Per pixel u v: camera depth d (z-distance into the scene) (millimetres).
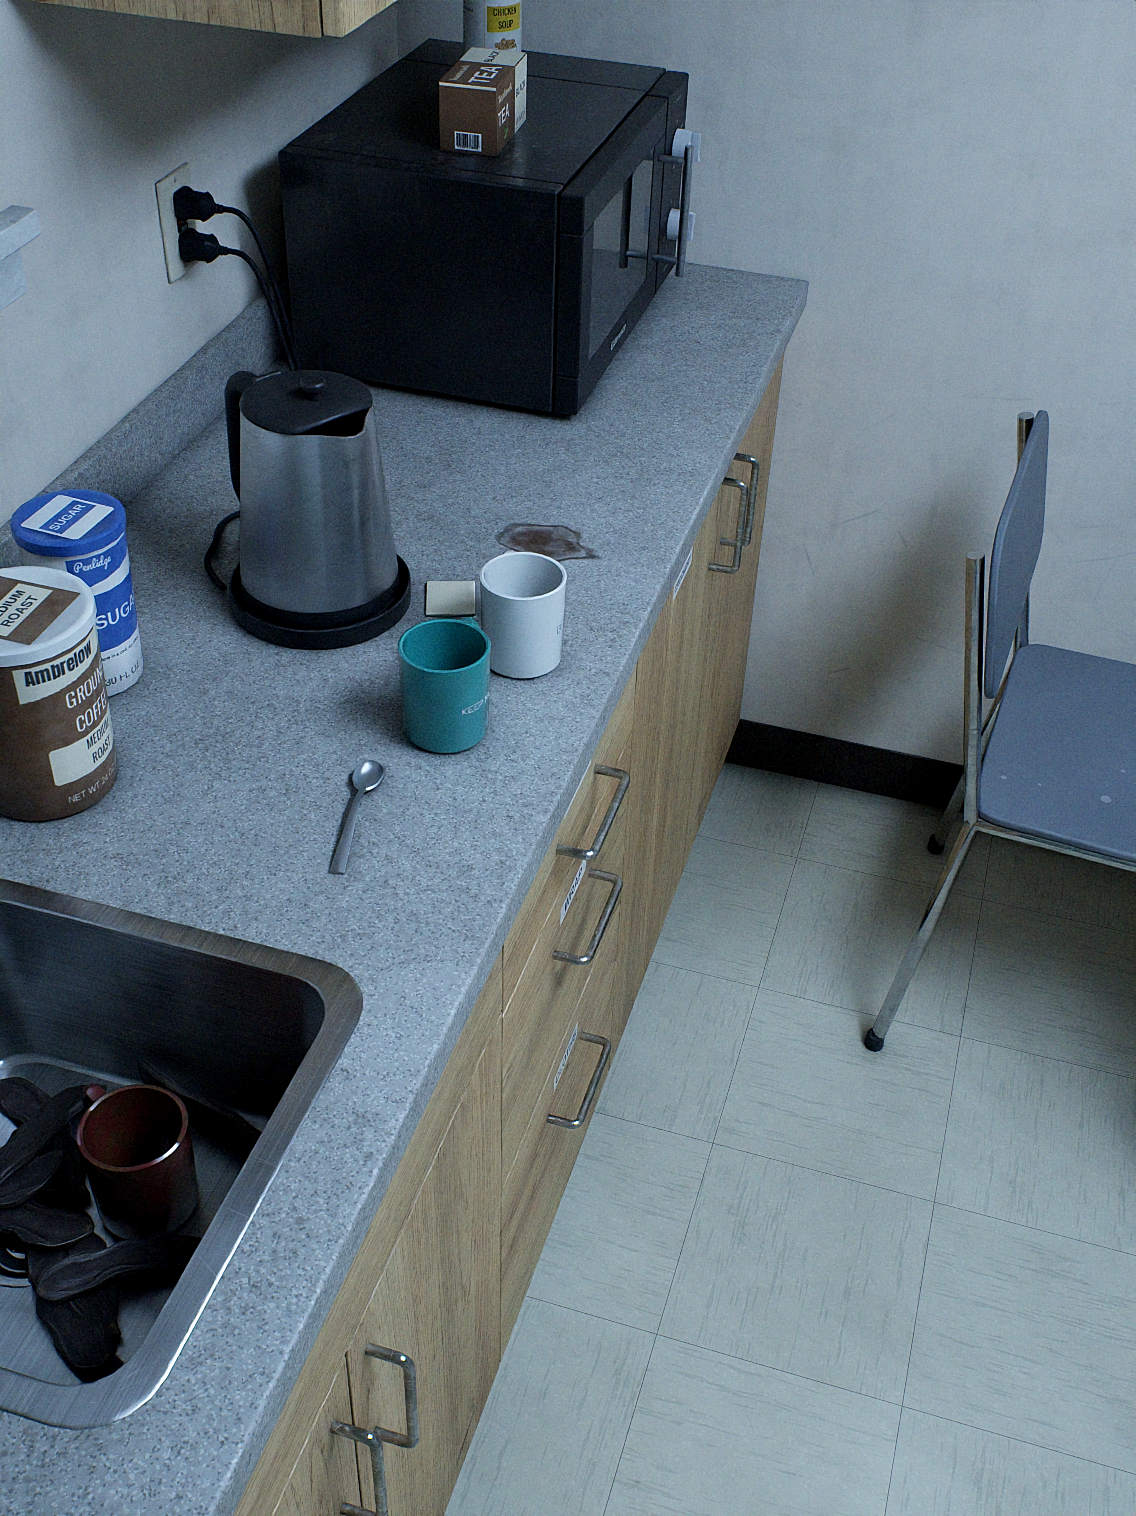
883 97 2142
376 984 1250
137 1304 1221
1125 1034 2427
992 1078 2354
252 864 1348
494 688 1546
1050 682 2329
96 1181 1220
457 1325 1592
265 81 1940
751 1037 2399
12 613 1304
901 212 2226
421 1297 1419
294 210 1891
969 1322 2048
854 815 2792
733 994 2464
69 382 1671
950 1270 2105
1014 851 2734
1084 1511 1865
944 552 2519
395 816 1400
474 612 1637
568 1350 2000
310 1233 1077
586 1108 1840
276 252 2063
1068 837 2074
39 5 1492
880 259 2273
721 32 2153
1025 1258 2122
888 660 2669
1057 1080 2355
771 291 2280
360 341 1971
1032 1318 2055
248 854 1358
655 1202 2171
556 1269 2087
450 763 1458
